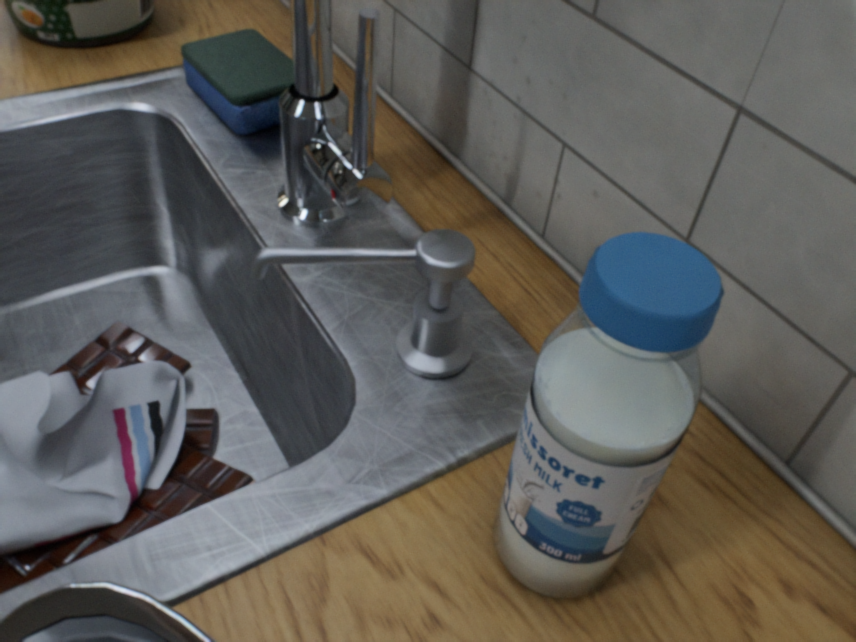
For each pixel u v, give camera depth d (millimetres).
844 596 338
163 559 326
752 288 363
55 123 566
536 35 437
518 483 295
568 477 266
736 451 390
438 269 361
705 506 366
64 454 483
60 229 615
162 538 332
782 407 371
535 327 444
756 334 370
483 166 530
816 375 348
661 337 221
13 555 466
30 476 491
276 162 539
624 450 247
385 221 500
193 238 624
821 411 352
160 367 509
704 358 406
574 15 405
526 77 457
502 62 472
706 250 380
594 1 389
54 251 623
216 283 600
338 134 448
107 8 622
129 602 101
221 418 566
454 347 409
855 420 338
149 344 591
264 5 725
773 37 311
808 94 306
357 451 371
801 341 349
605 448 248
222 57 575
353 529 344
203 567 323
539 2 425
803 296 340
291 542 335
